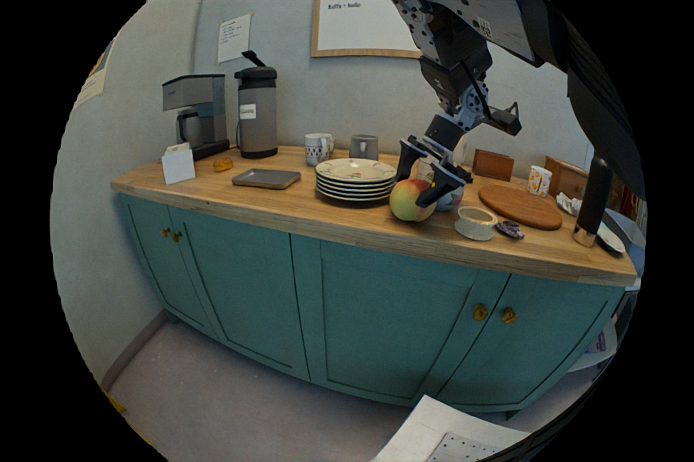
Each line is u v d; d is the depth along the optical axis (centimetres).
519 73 65.0
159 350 95.6
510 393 59.1
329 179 49.6
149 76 76.5
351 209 48.3
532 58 10.0
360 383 75.4
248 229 56.1
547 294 40.1
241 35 87.2
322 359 72.6
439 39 19.7
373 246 43.0
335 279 55.6
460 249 38.3
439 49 21.1
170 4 59.2
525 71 63.5
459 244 38.2
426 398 51.6
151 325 102.6
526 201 54.2
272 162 79.7
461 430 41.0
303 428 76.3
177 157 59.9
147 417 54.0
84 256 59.4
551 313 42.3
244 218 49.5
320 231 44.9
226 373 95.3
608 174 28.4
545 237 40.7
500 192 58.6
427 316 52.7
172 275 84.8
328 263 54.1
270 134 83.6
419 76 79.1
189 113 79.0
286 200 51.3
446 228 42.8
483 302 45.8
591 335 39.2
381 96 86.8
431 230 42.0
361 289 54.6
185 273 77.5
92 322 58.5
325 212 46.8
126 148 78.4
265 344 81.6
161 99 90.3
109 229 75.7
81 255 57.3
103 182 68.7
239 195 53.3
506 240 39.5
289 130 103.9
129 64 59.8
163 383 78.4
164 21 64.8
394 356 62.7
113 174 74.0
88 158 56.1
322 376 78.9
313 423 79.0
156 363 87.4
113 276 78.4
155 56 73.8
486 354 52.2
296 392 92.4
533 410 67.9
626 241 38.9
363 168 58.5
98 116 54.6
